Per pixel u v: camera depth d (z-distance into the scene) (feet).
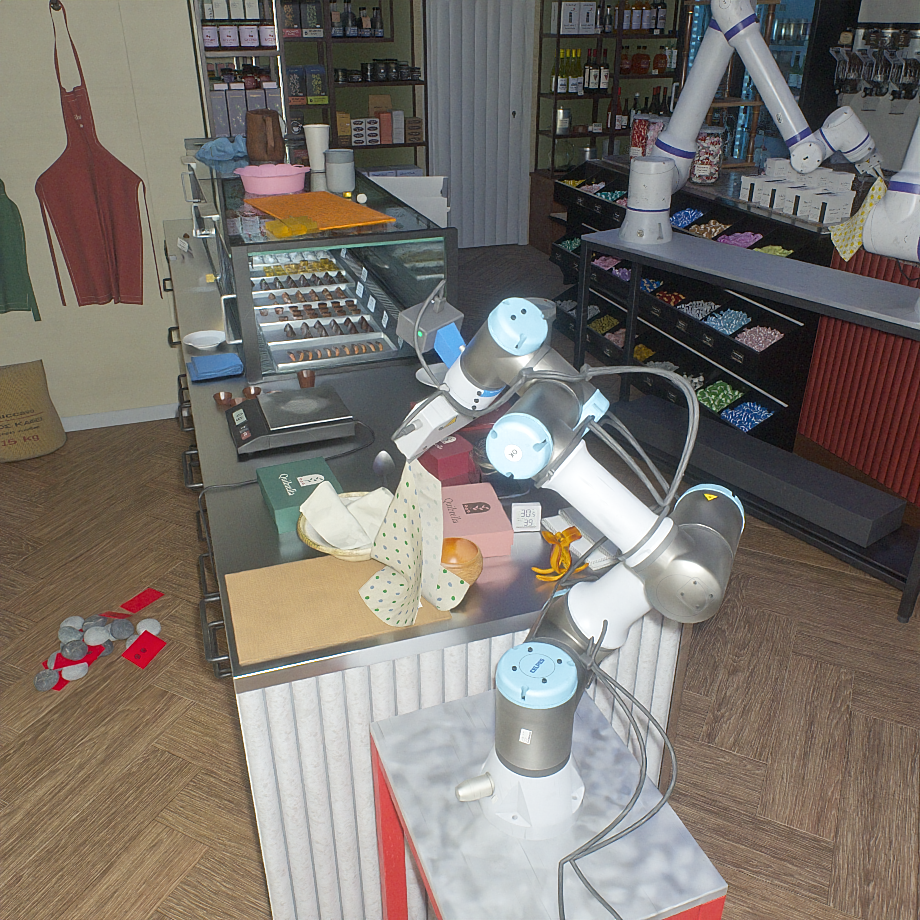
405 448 3.392
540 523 4.716
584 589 3.337
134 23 10.661
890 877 6.056
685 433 10.601
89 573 9.405
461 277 19.957
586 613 3.267
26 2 10.216
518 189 22.112
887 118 15.680
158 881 6.052
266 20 11.661
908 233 7.722
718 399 12.122
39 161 10.991
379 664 3.890
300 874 4.340
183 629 8.539
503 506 4.880
